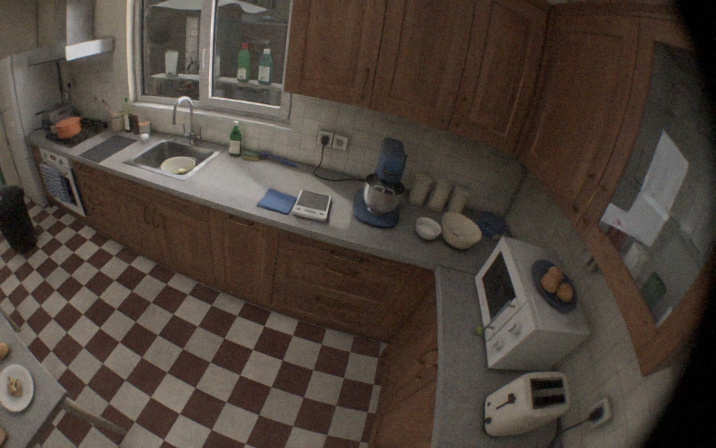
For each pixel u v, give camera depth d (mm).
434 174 1495
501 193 1370
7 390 430
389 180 1179
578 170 523
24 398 449
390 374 1209
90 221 2089
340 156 1658
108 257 2038
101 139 1882
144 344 1477
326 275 1397
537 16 621
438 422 520
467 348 724
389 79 1053
